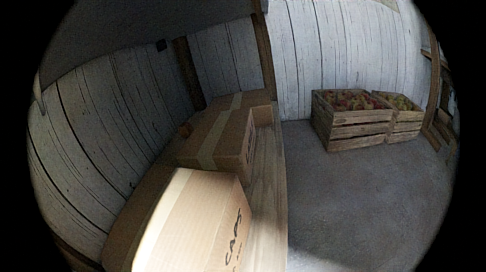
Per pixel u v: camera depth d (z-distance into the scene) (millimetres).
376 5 241
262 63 665
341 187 455
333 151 621
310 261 270
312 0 438
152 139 556
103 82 282
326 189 474
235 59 761
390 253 123
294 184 539
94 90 248
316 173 552
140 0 118
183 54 675
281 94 853
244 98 624
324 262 249
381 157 478
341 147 597
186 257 102
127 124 416
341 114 493
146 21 235
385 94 602
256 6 264
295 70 740
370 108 495
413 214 156
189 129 604
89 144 241
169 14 267
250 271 176
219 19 510
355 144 574
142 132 498
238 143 321
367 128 507
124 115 400
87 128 234
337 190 452
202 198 170
